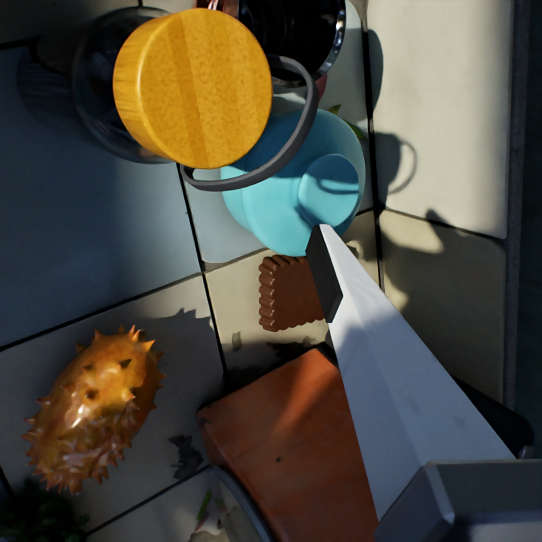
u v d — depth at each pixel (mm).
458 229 474
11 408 418
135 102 174
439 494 97
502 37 376
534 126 1050
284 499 398
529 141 1069
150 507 513
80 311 424
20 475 437
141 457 492
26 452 434
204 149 188
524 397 1309
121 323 423
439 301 522
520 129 400
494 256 446
